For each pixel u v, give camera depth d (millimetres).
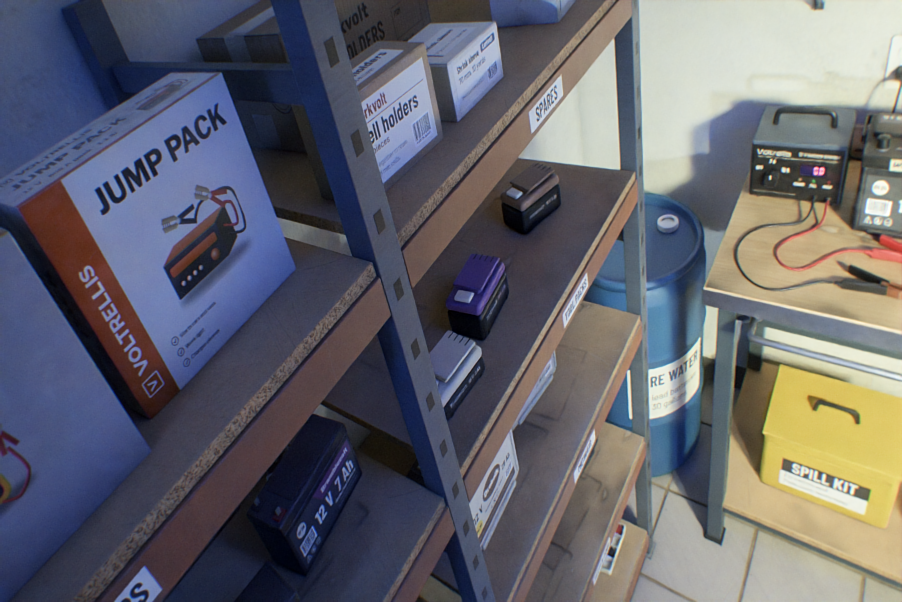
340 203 609
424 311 1120
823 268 1397
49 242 446
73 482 457
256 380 538
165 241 523
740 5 1662
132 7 845
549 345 1031
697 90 1852
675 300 1764
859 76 1580
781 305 1352
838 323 1290
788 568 1842
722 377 1595
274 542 773
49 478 442
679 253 1826
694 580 1886
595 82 2045
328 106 541
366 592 754
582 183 1292
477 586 944
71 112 802
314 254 667
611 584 1818
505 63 927
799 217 1542
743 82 1760
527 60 912
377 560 781
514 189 1202
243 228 589
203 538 499
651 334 1812
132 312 507
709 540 1962
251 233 598
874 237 1425
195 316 558
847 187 1577
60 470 448
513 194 1190
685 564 1928
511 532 1150
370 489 864
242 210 585
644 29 1854
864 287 1307
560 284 1076
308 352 570
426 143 768
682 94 1886
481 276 1021
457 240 1260
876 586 1749
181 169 526
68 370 441
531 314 1039
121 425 481
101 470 474
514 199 1190
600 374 1369
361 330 622
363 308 620
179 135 520
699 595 1852
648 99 1962
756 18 1655
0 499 418
